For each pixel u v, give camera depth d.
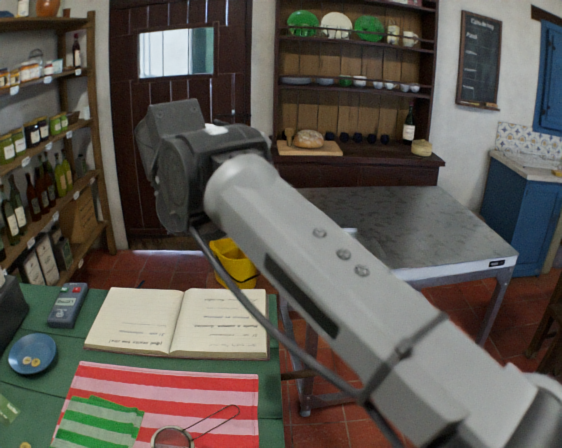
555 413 0.131
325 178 2.204
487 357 0.157
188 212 0.263
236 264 2.325
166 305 0.841
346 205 1.738
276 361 0.727
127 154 2.482
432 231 1.532
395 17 2.187
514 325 2.112
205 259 2.782
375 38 2.204
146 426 0.555
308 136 2.131
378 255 1.353
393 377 0.156
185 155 0.248
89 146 2.462
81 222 2.263
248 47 2.265
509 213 2.440
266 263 0.215
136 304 0.836
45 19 1.416
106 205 2.587
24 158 1.463
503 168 2.499
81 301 0.826
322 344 2.039
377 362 0.162
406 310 0.176
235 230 0.234
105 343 0.708
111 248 2.739
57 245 1.950
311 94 2.408
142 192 2.616
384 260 1.323
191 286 2.475
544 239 2.440
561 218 2.405
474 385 0.143
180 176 0.256
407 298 0.183
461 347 0.161
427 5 2.071
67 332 0.738
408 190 1.943
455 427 0.138
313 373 0.818
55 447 0.460
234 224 0.233
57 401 0.561
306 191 1.873
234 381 0.673
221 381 0.670
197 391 0.642
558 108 2.450
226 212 0.238
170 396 0.624
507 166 2.442
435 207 1.759
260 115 2.475
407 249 1.395
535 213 2.331
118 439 0.514
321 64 2.321
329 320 0.183
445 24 2.228
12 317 0.693
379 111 2.485
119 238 2.806
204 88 2.331
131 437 0.524
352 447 1.434
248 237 0.224
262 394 0.649
